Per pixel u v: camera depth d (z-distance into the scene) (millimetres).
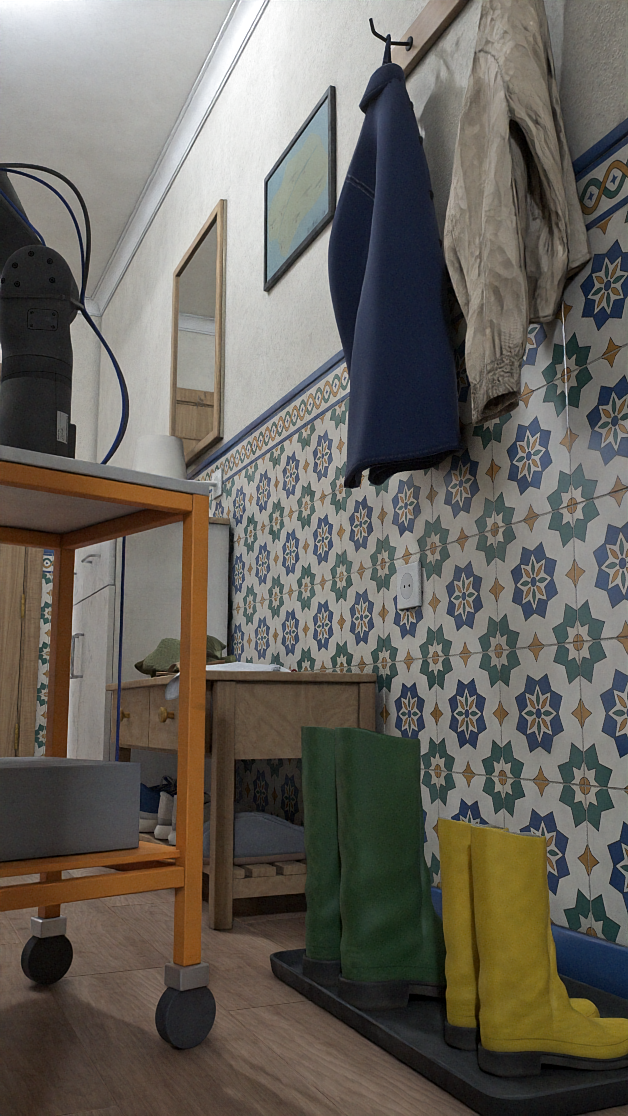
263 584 2592
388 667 1907
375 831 1271
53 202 4129
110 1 2967
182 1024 1107
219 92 3291
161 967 1469
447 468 1749
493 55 1483
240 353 2908
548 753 1428
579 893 1345
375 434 1677
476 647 1624
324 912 1362
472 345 1463
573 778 1373
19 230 1347
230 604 2837
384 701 1914
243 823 1864
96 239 4450
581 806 1353
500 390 1382
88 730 2818
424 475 1825
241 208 2994
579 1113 923
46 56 3215
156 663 2334
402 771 1296
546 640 1451
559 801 1398
